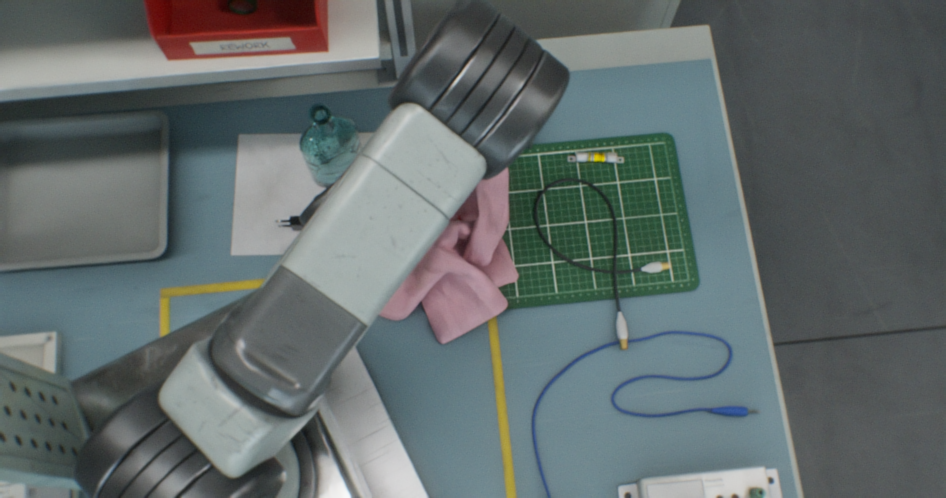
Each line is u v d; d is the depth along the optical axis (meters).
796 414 1.865
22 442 0.679
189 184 1.163
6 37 0.829
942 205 2.005
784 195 2.007
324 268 0.601
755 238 1.976
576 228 1.149
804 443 1.848
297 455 0.790
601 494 1.057
